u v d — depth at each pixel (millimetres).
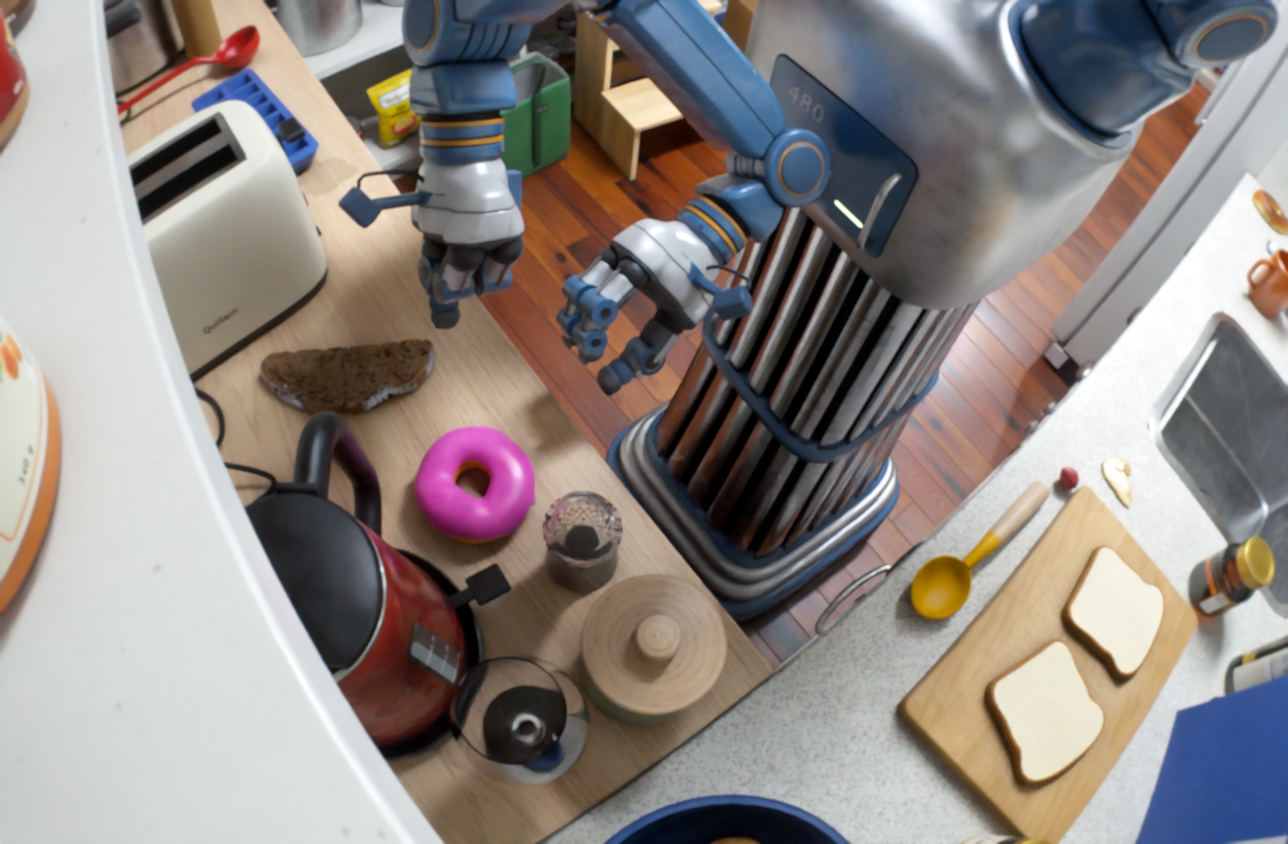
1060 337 1835
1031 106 492
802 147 580
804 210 751
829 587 1573
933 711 562
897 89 548
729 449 1196
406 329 711
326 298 720
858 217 666
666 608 478
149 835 87
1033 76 492
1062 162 514
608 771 540
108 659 101
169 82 887
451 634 508
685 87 529
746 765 551
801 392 1015
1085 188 561
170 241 523
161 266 531
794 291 888
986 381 1880
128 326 133
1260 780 400
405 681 428
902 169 587
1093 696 574
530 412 682
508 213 476
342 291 726
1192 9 344
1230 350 890
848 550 1512
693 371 1205
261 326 677
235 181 544
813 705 580
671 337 635
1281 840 328
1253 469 925
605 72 1888
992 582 646
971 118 513
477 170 471
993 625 603
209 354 646
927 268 641
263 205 580
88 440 120
